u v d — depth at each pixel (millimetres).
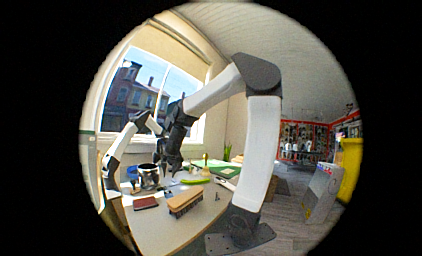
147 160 649
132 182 247
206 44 993
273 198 1381
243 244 125
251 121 144
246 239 124
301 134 4273
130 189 242
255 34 770
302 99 2299
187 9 333
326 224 365
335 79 746
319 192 709
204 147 1306
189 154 1080
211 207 302
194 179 535
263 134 135
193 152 1134
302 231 489
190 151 1091
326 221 410
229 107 1754
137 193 257
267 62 107
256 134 141
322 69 796
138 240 79
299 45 635
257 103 132
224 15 493
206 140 1329
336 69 513
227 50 1243
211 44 1060
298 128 4395
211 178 584
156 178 349
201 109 244
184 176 552
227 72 170
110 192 161
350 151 563
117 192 187
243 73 132
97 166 176
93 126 247
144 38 338
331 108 1862
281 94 110
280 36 646
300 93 2025
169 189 370
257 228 142
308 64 917
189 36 705
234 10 391
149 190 311
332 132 2762
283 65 1279
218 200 354
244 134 1583
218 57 1308
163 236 129
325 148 3314
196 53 942
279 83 105
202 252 215
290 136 4674
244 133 1583
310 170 2907
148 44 412
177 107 251
